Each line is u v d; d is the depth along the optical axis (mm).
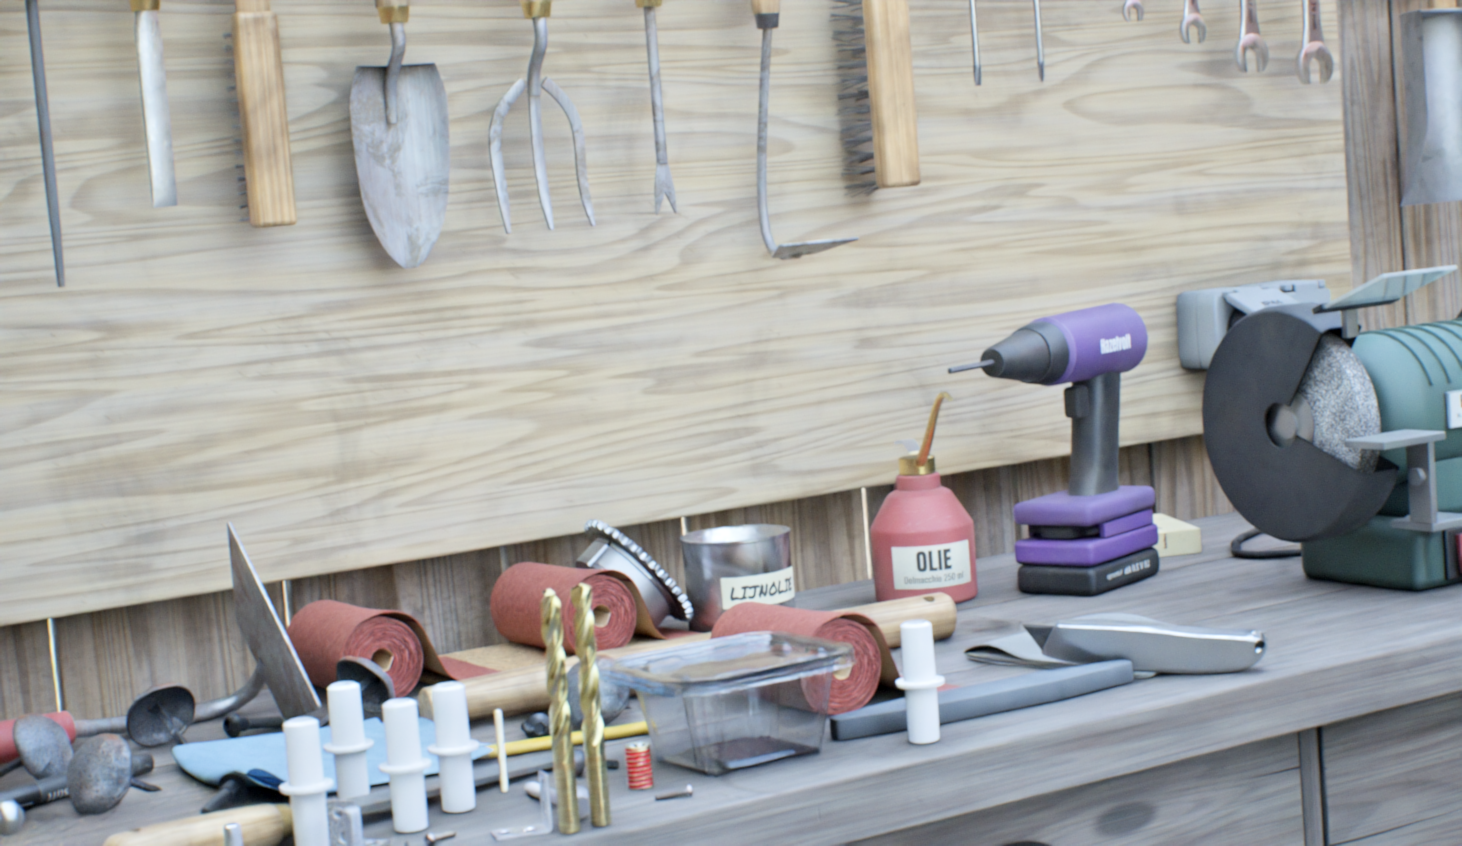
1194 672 1740
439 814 1517
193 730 1825
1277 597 2011
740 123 2158
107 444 1876
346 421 1977
